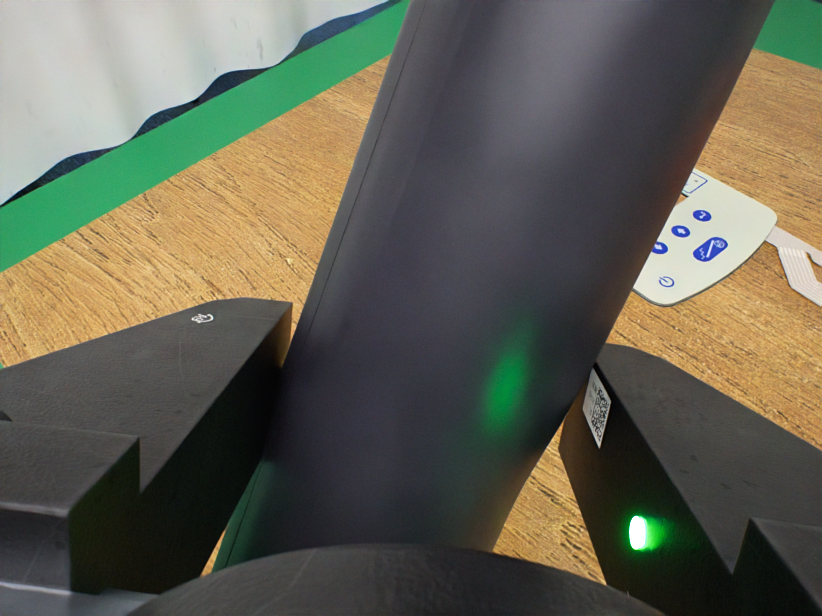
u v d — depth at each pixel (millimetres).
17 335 415
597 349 114
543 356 101
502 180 91
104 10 501
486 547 119
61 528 51
